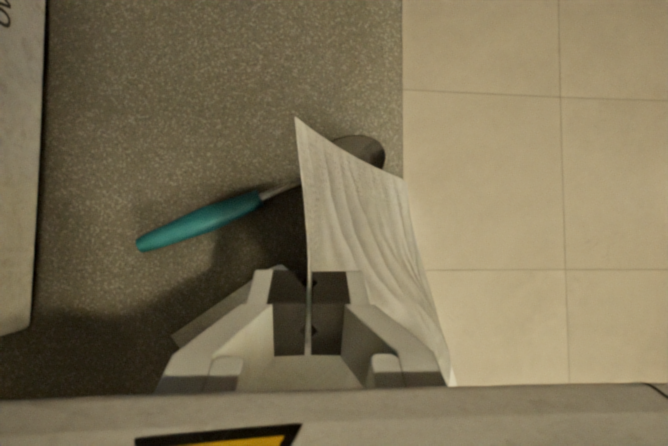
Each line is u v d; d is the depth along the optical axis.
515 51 1.193
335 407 0.051
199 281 0.191
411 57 1.156
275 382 0.190
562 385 0.058
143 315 0.187
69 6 0.192
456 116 1.160
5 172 0.153
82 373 0.183
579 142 1.197
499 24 1.192
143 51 0.195
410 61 1.155
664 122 1.231
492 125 1.170
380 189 0.176
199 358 0.066
